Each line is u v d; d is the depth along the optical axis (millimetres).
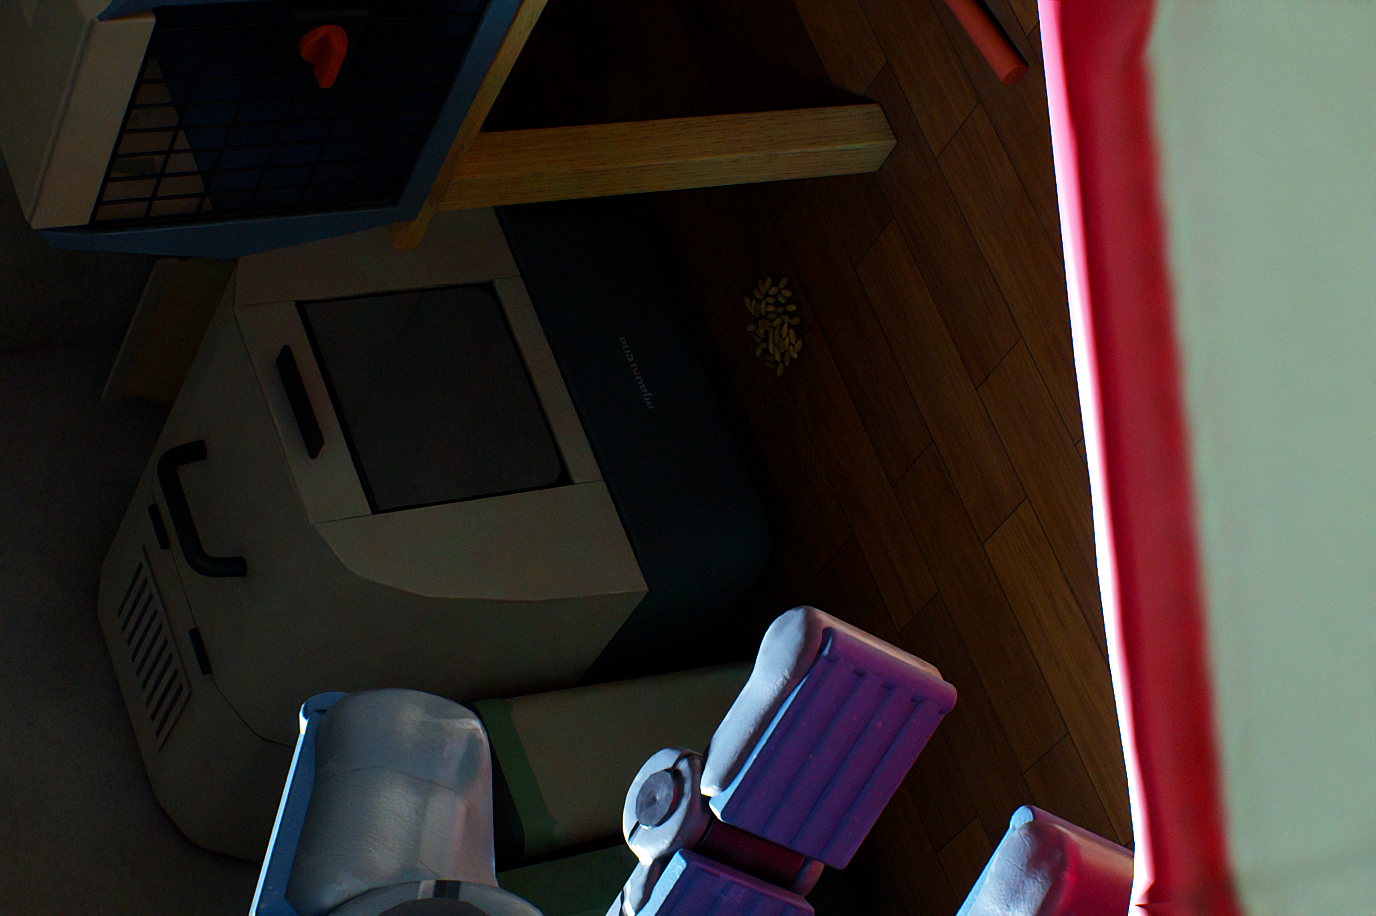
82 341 2687
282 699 2223
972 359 2008
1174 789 264
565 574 2136
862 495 2153
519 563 2124
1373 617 276
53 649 2513
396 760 182
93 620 2544
